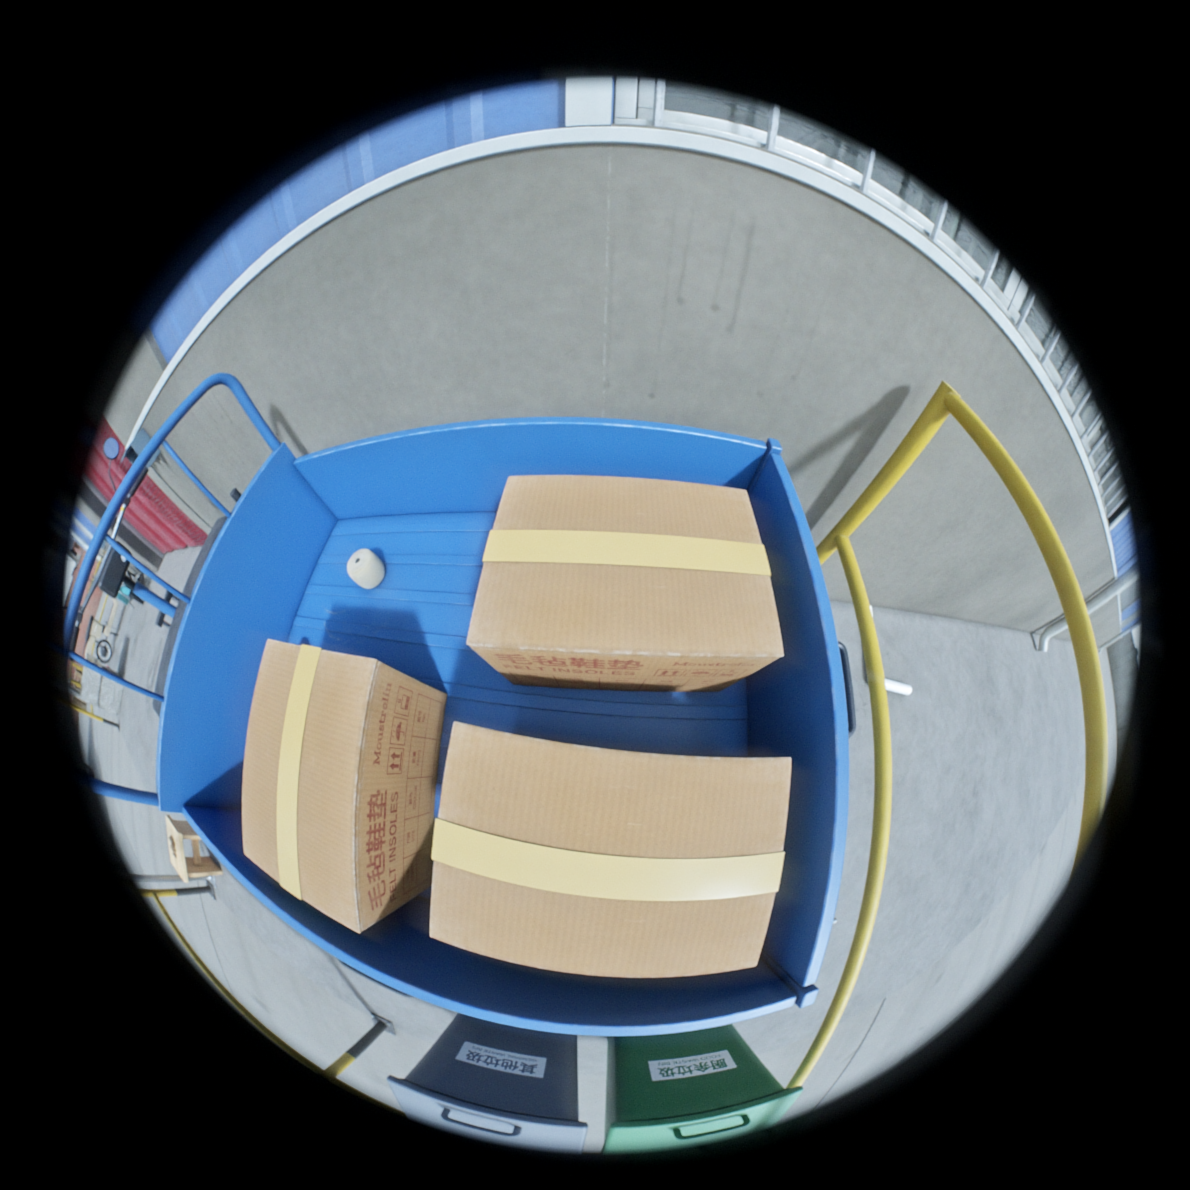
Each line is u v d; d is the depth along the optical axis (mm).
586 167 127
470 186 134
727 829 258
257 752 252
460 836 249
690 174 124
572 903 226
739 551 387
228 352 203
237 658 386
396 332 356
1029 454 236
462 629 575
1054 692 845
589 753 290
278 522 481
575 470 568
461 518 685
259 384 332
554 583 364
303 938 457
